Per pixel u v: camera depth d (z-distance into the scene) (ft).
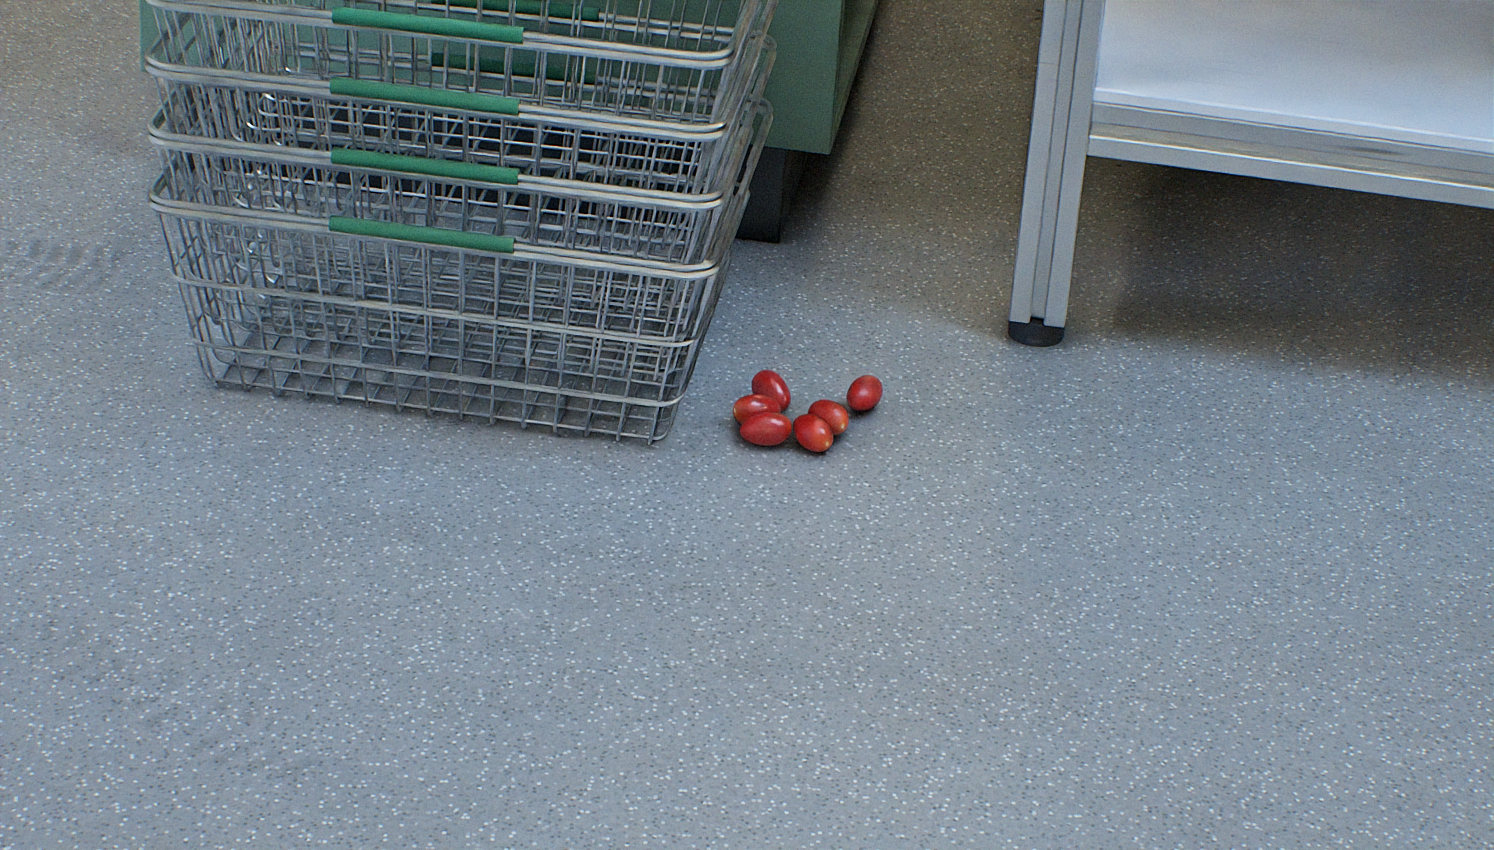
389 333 8.525
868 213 9.350
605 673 7.208
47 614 7.256
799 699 7.170
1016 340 8.720
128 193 9.157
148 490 7.754
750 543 7.729
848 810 6.821
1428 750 7.148
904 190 9.502
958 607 7.543
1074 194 8.463
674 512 7.830
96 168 9.288
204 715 6.959
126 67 9.928
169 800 6.684
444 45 8.599
